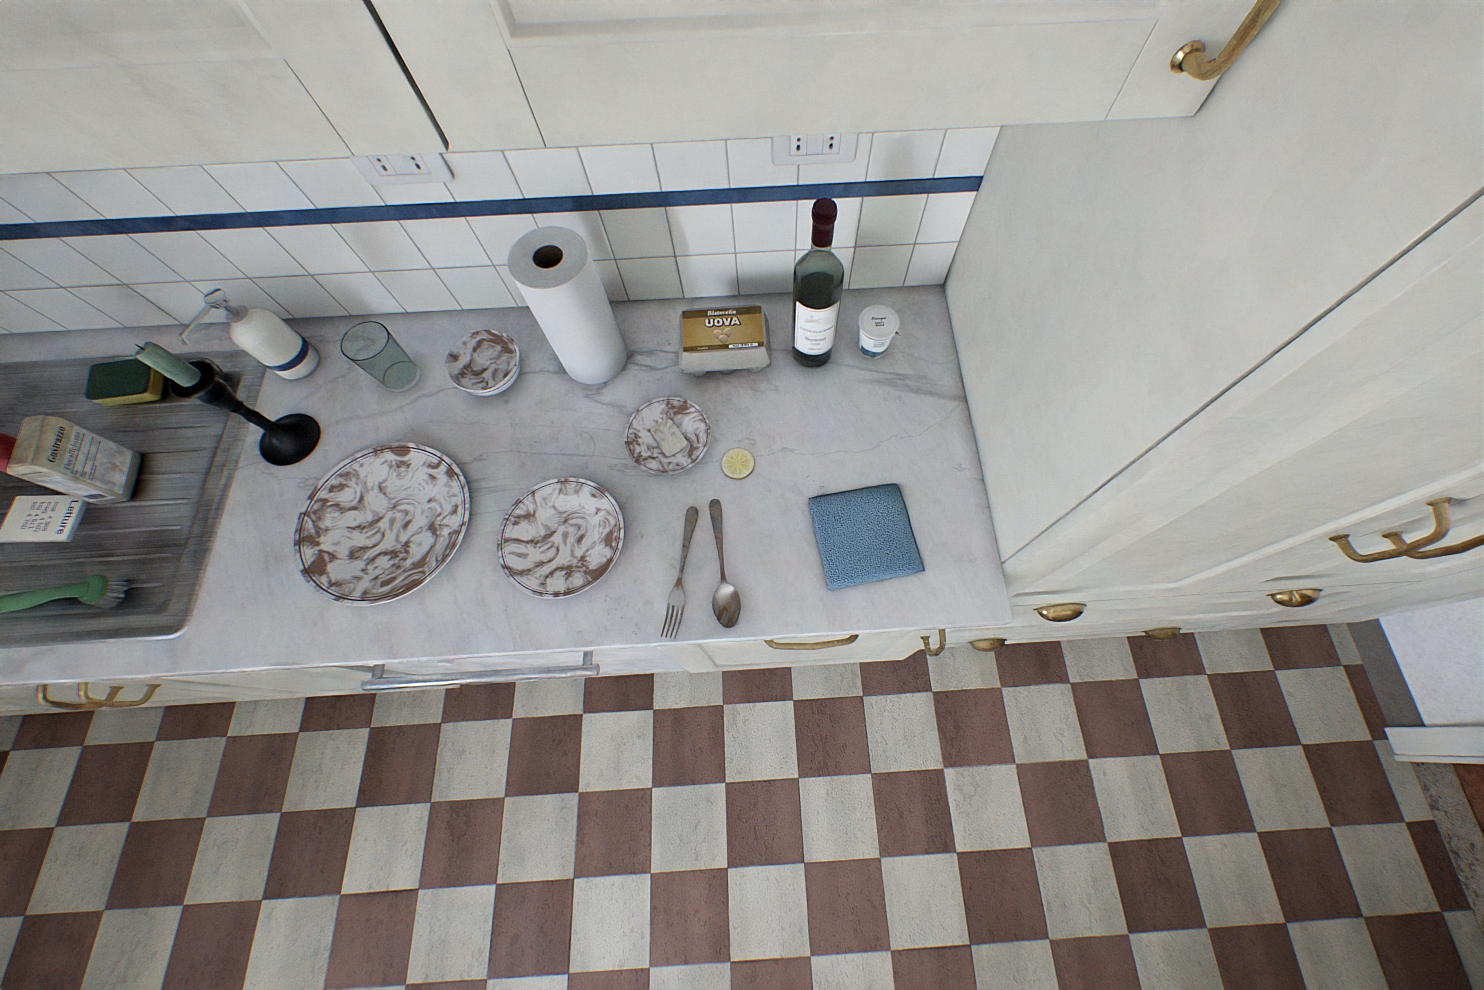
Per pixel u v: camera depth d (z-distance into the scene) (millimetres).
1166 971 1443
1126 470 571
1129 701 1673
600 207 874
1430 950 1455
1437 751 1511
